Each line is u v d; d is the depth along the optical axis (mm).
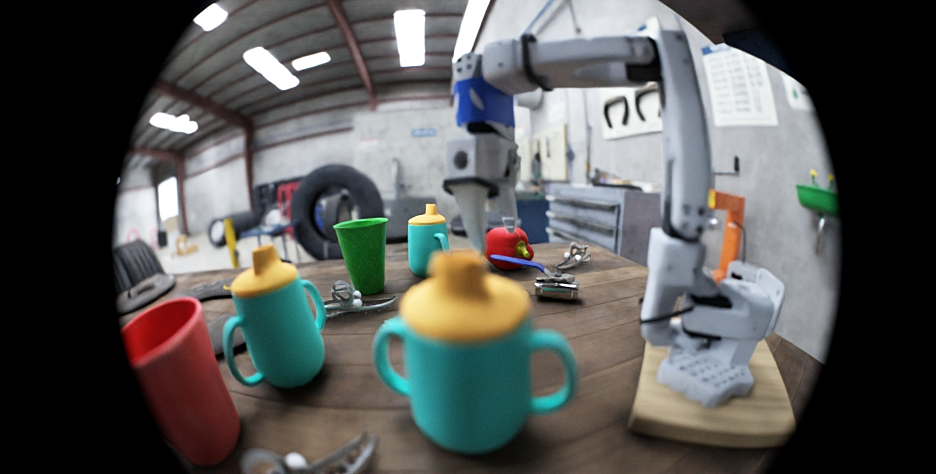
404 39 7930
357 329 265
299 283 171
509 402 109
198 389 64
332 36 6463
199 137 8995
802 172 349
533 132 3293
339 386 174
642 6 934
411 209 4358
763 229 645
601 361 200
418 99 12832
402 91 12513
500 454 122
